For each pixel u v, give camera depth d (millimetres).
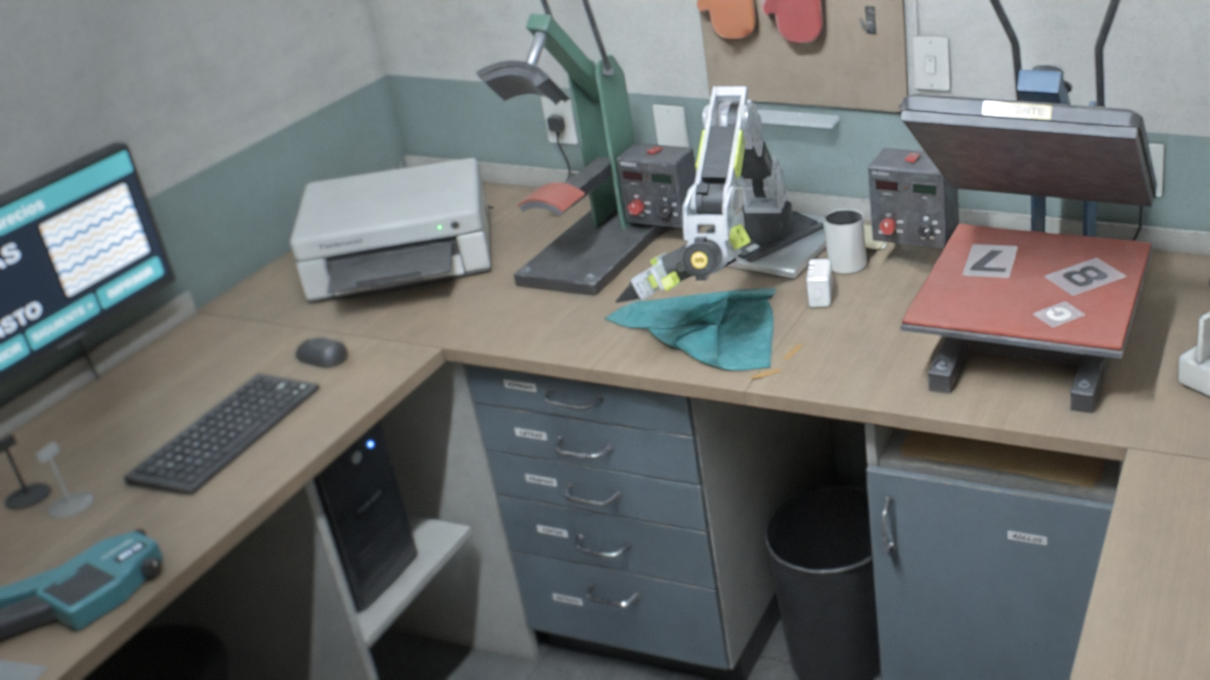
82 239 2188
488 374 2425
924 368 2244
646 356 2316
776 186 2591
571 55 2480
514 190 3005
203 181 2531
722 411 2457
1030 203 2442
